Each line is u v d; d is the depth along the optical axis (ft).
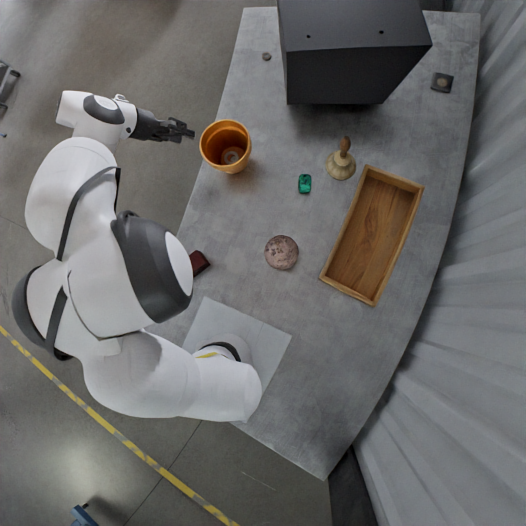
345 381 1.675
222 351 1.929
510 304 0.617
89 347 1.070
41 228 1.083
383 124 1.615
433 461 0.716
